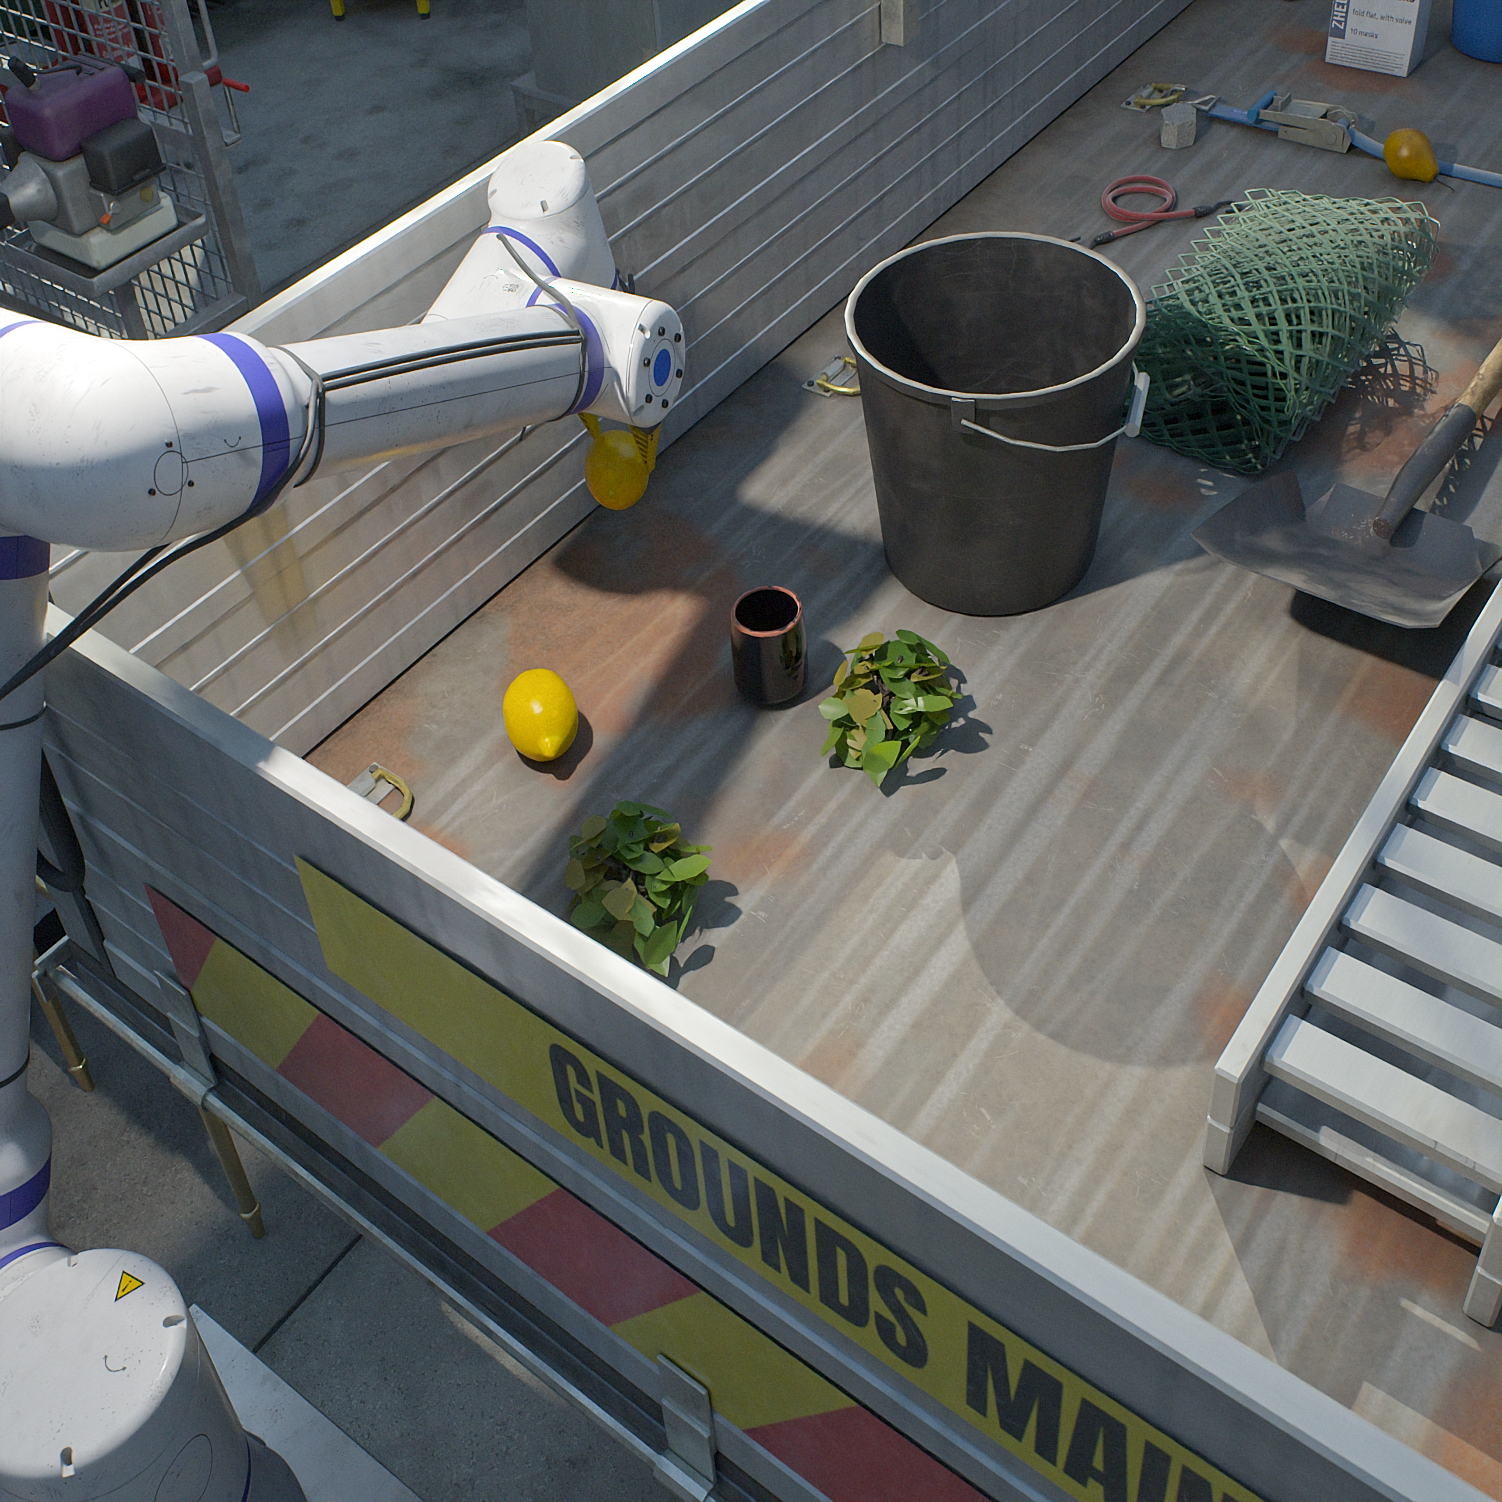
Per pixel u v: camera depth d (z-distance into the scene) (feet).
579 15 13.557
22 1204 4.042
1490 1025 4.159
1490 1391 3.839
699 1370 3.701
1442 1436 3.776
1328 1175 4.259
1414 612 5.230
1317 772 5.251
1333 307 6.185
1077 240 7.676
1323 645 5.664
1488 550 5.947
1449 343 6.898
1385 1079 4.073
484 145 17.151
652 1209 3.455
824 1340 3.249
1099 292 5.854
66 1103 9.038
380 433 4.015
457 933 3.349
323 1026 4.113
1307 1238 4.142
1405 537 5.909
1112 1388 2.684
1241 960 4.759
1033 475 5.484
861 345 5.541
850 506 6.430
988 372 6.249
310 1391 7.767
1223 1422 2.510
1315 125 8.143
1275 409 6.608
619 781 5.469
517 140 17.173
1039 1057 4.581
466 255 5.547
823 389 6.989
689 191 6.394
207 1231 8.410
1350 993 4.260
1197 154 8.255
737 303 6.876
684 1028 3.004
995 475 5.471
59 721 4.243
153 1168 8.701
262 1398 4.711
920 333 6.114
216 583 5.123
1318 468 6.366
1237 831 5.104
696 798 5.386
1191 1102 4.443
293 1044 4.321
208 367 3.528
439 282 5.486
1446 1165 3.946
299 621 5.451
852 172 7.264
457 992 3.502
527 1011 3.333
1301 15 9.332
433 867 3.331
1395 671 5.546
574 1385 4.123
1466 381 6.696
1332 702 5.467
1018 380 6.236
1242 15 9.396
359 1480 4.524
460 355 4.132
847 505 6.436
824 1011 4.748
